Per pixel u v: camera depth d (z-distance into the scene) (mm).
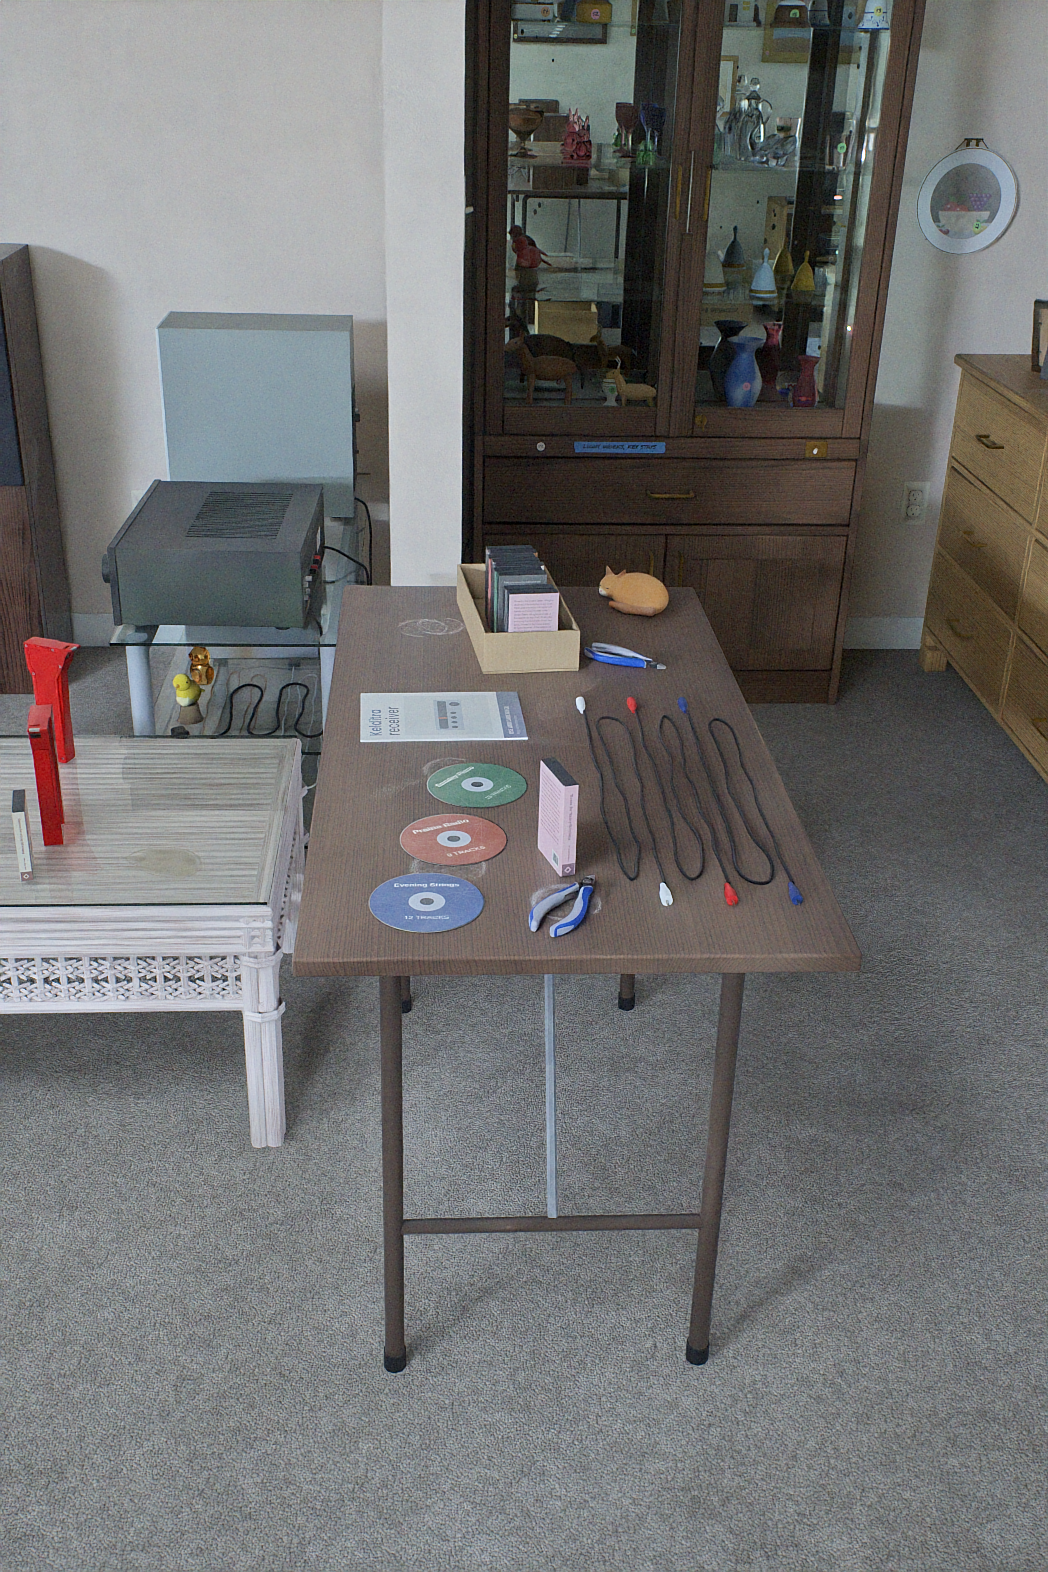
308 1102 2426
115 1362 1962
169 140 3587
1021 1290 2112
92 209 3642
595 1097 2455
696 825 1781
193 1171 2279
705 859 1710
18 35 3480
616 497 3609
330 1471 1825
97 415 3848
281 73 3539
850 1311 2068
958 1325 2052
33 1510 1773
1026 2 3564
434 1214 2210
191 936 2165
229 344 3216
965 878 3111
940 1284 2117
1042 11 3574
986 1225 2222
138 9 3470
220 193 3641
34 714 2204
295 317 3344
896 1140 2382
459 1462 1840
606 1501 1798
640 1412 1911
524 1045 2573
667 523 3647
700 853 1715
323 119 3585
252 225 3675
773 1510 1794
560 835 1649
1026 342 3898
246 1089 2452
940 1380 1970
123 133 3576
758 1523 1779
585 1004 2683
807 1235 2192
